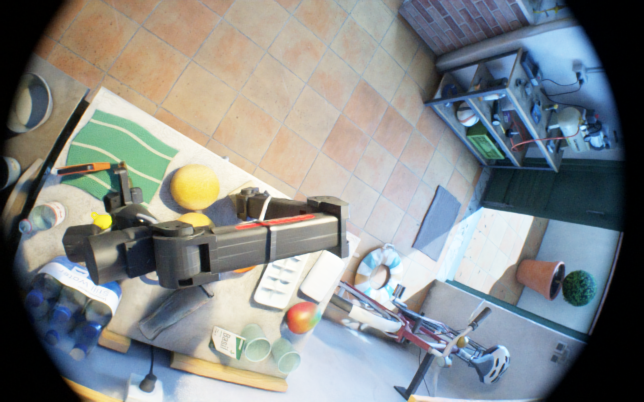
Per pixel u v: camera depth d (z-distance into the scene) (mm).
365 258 2128
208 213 767
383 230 2222
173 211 726
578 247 3141
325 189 1949
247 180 806
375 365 1632
